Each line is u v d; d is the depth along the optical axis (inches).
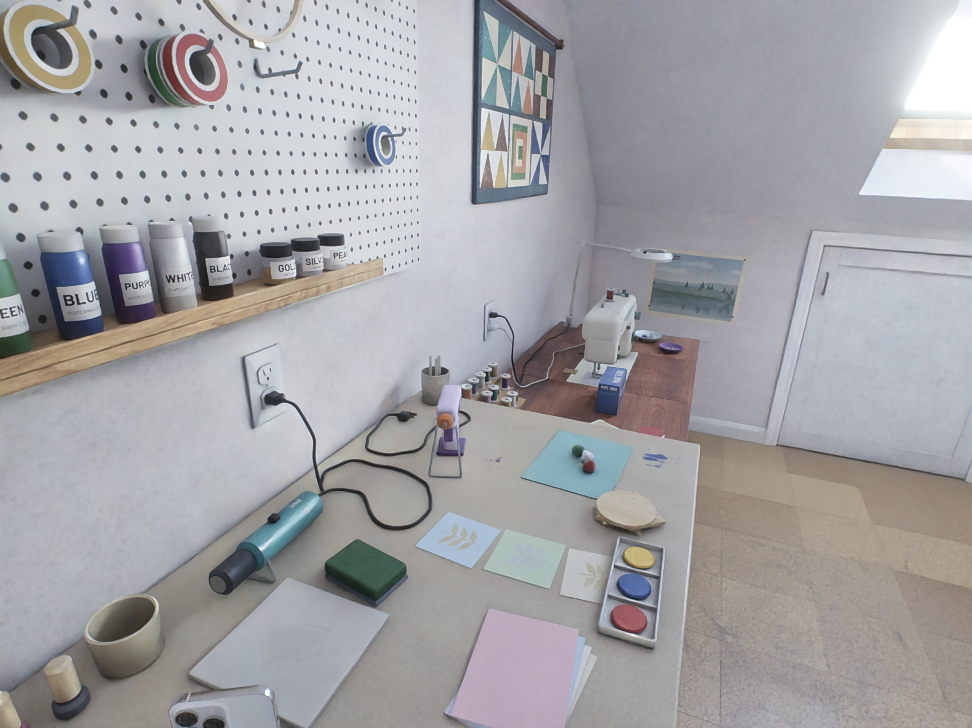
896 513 92.08
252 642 22.84
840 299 101.42
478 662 22.41
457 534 30.33
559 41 69.76
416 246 43.08
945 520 90.40
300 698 20.50
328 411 38.11
